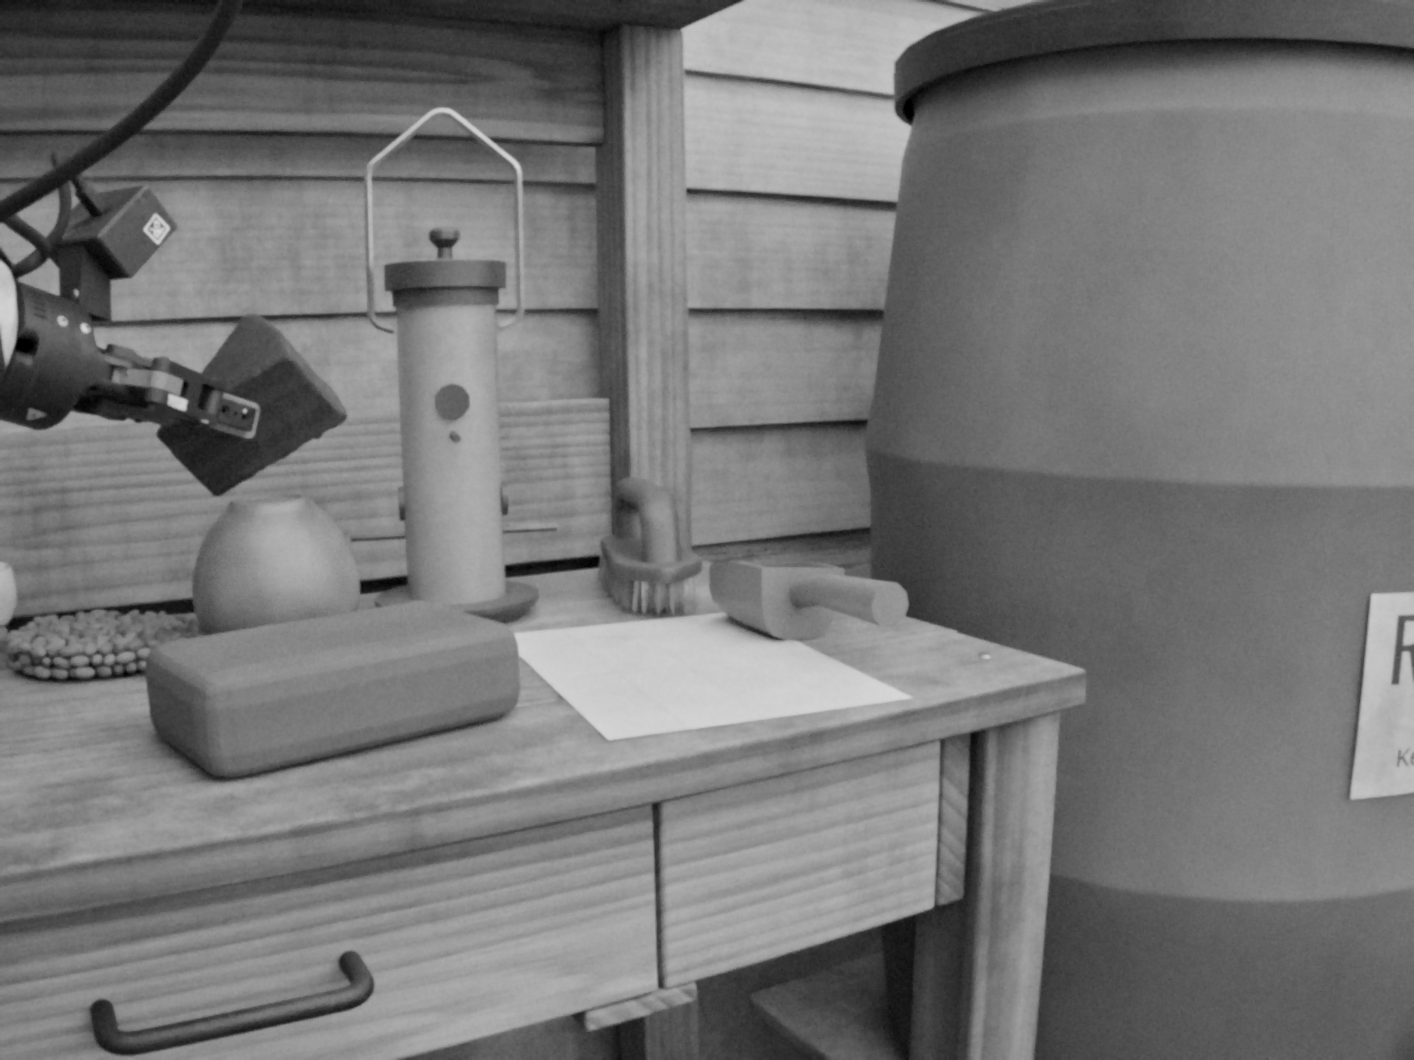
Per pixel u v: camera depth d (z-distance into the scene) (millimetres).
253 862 479
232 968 508
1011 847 720
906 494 938
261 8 887
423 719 588
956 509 880
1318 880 774
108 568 892
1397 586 744
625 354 1048
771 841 643
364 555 991
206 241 960
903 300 954
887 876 687
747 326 1226
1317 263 728
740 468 1241
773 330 1241
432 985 556
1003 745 704
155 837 468
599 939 597
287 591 680
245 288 978
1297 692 760
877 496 1009
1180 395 758
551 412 1055
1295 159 728
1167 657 784
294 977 522
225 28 359
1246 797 778
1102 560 798
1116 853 817
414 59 952
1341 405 729
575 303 1123
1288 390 735
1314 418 732
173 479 908
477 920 563
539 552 1067
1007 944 731
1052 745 725
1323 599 747
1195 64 749
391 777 542
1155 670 789
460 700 601
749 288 1212
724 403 1216
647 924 609
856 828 670
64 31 819
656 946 626
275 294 991
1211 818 788
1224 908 787
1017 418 828
